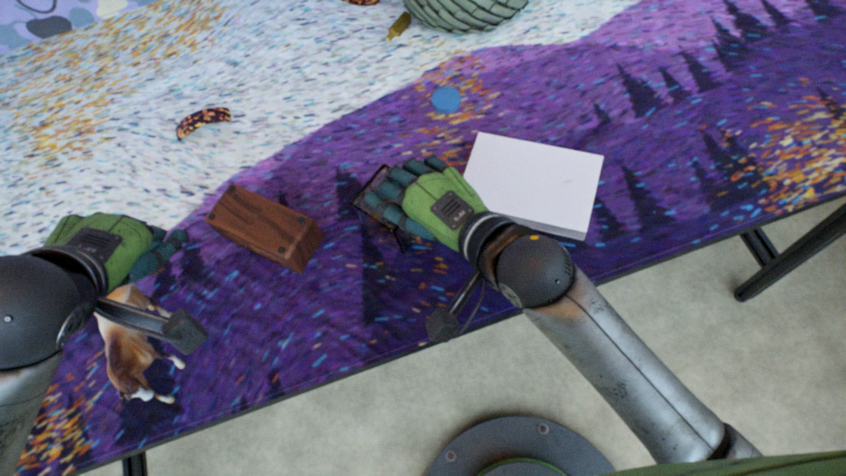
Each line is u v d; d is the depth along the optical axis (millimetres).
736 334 1399
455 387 1424
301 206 801
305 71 916
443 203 567
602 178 763
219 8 1009
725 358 1377
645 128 790
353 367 689
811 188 720
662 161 763
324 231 779
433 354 1469
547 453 1288
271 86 910
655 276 1490
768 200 720
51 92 965
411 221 588
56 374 732
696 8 875
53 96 961
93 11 1014
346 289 736
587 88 833
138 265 472
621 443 1321
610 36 871
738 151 756
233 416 693
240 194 746
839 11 840
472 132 822
